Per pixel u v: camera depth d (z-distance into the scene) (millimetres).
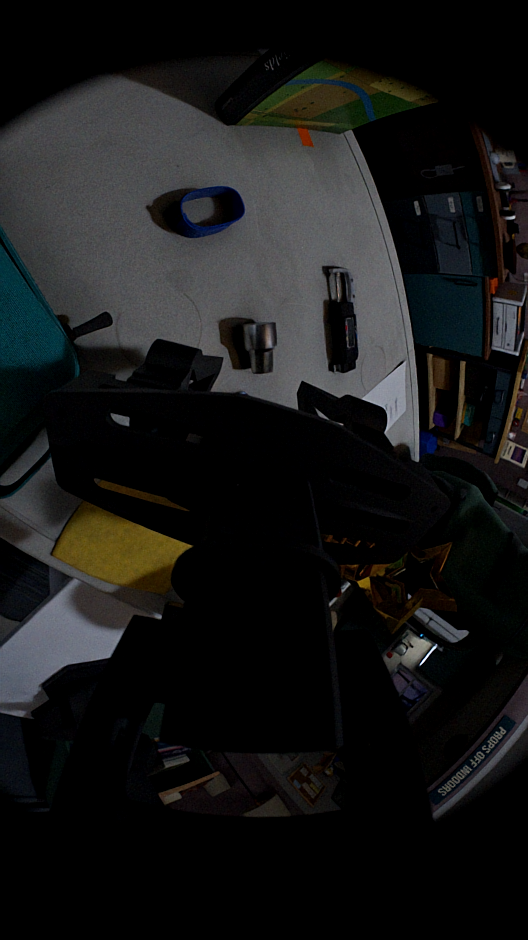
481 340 1172
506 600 264
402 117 602
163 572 283
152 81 71
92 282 145
